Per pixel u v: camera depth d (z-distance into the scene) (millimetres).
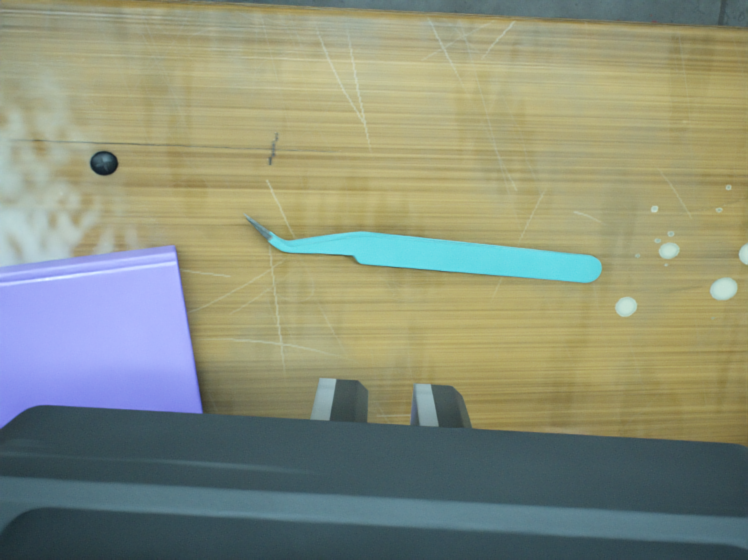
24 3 314
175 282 336
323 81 337
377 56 337
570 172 360
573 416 388
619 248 372
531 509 120
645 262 375
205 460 127
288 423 139
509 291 369
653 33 351
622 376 387
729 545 119
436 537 117
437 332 368
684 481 129
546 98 351
